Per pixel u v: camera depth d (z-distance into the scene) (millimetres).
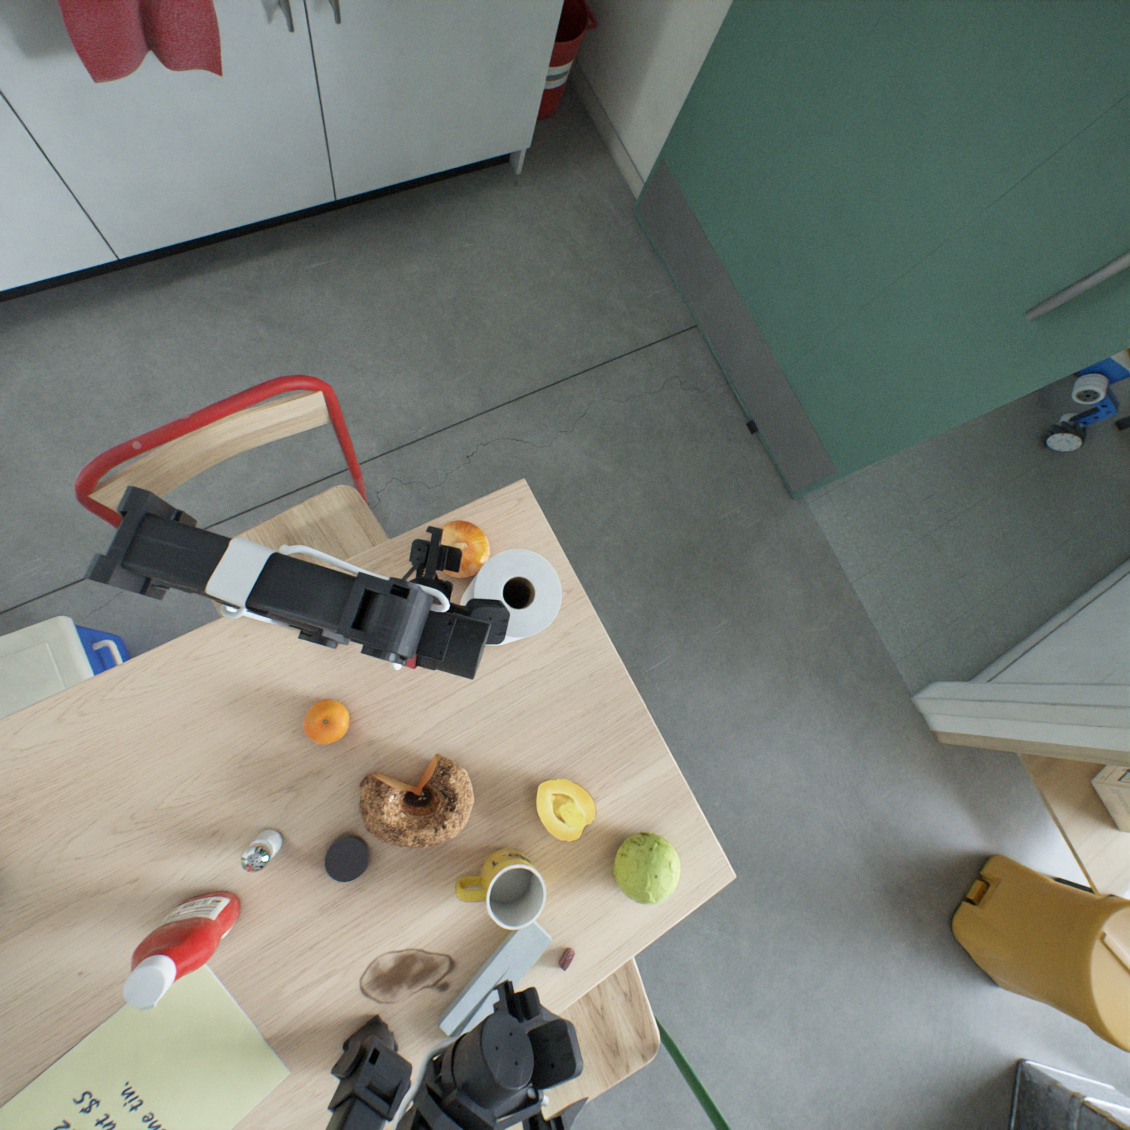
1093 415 2227
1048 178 1069
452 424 1796
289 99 1359
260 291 1724
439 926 891
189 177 1414
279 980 832
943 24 1100
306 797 878
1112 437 2473
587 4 1870
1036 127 1052
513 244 1948
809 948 1791
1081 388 2120
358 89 1418
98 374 1584
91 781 818
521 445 1838
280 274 1746
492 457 1809
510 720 967
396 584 559
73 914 789
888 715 1992
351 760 901
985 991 1908
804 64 1346
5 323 1551
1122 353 2066
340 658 921
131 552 519
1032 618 2209
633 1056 1194
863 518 2099
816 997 1771
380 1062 738
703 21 1572
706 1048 1671
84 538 1512
